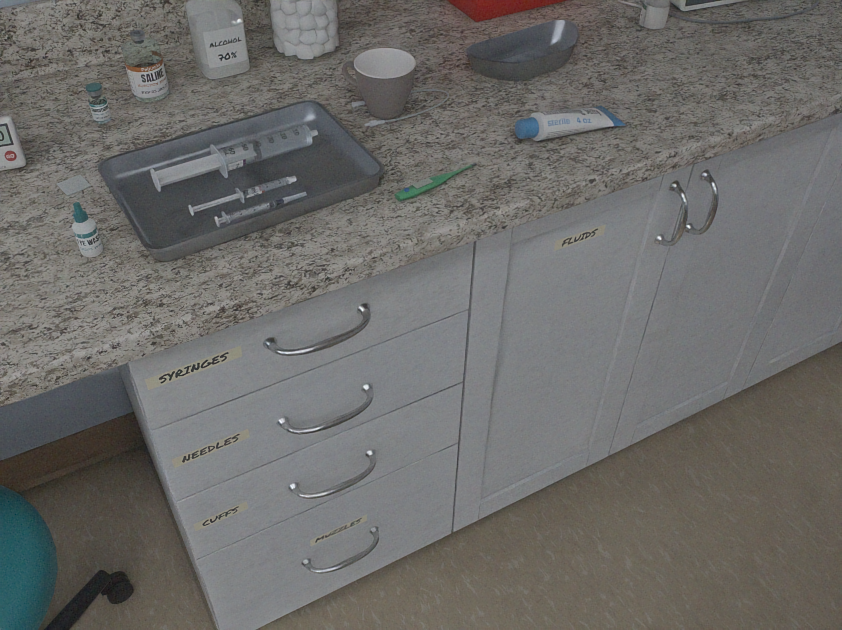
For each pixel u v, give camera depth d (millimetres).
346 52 1309
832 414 1969
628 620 1598
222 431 1078
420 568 1670
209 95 1209
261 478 1184
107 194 1034
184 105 1188
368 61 1162
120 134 1132
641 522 1753
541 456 1597
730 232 1414
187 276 927
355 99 1206
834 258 1685
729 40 1357
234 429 1087
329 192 994
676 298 1450
